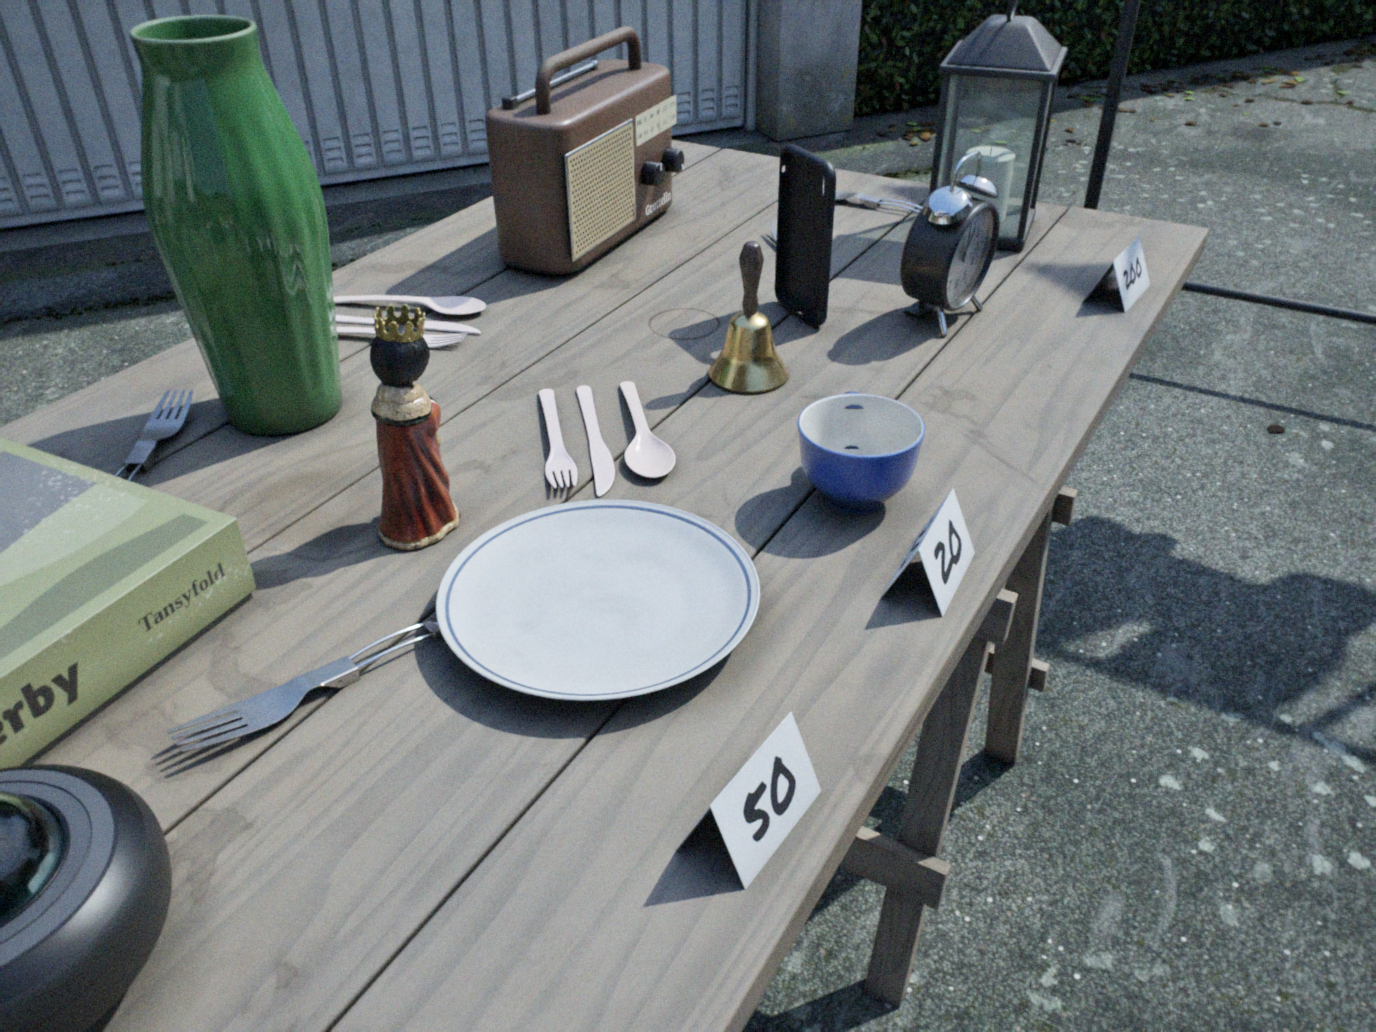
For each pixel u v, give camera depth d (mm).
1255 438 2333
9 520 716
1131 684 1752
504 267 1193
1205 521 2099
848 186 1385
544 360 1022
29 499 734
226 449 903
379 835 592
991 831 1526
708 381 992
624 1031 503
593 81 1195
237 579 730
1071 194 3499
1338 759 1628
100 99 3217
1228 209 3377
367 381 993
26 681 614
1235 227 3262
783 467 875
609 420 935
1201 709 1708
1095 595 1927
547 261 1152
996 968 1362
